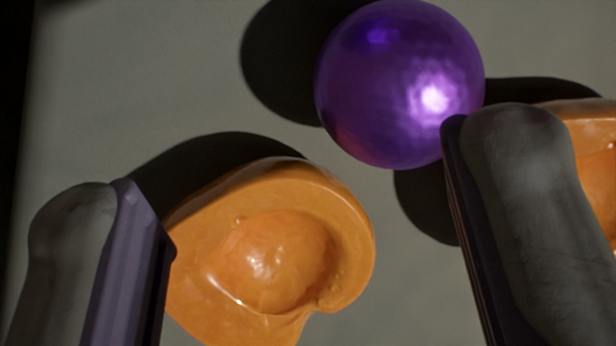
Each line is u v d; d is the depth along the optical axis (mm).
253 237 194
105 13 178
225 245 188
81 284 73
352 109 155
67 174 199
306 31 184
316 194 177
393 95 150
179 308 190
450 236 218
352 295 193
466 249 72
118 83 187
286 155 201
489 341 67
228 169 202
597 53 193
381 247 219
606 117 173
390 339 237
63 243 76
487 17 186
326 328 232
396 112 151
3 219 1017
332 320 231
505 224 65
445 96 152
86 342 68
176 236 179
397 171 206
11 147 965
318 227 190
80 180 200
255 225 191
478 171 70
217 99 191
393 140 155
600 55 194
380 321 233
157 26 181
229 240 189
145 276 81
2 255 1045
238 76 189
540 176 68
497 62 192
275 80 190
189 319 192
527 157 69
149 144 196
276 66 188
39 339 69
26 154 198
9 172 982
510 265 62
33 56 187
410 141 155
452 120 76
